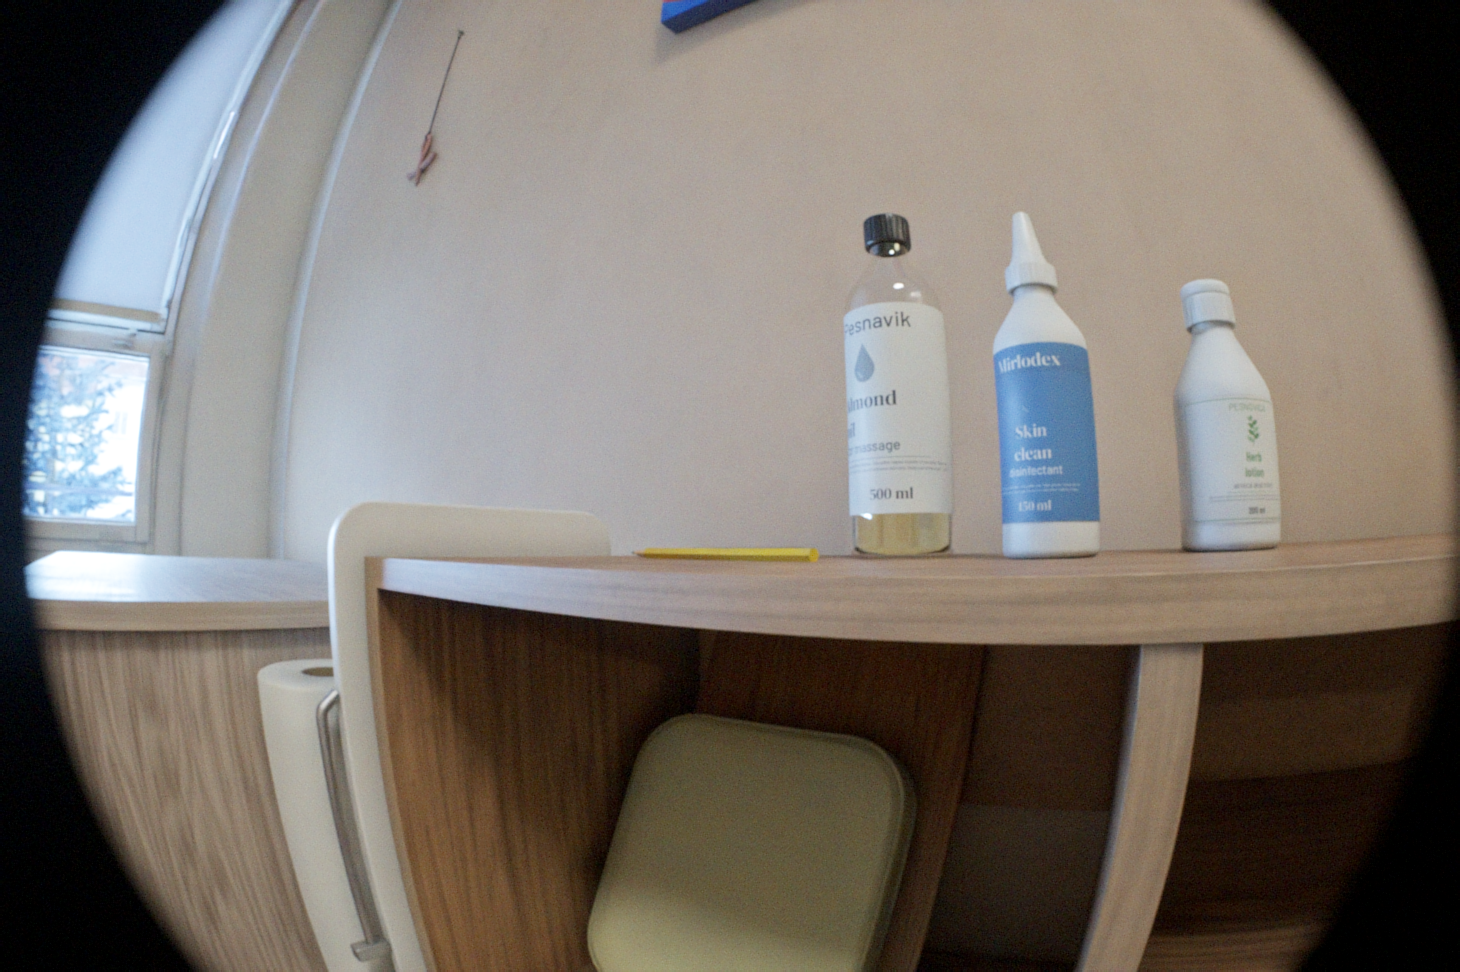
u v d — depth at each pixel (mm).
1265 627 123
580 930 449
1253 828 267
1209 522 263
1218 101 367
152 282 1075
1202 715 372
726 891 408
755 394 612
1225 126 367
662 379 673
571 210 776
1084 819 427
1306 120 316
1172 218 406
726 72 654
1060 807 424
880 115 550
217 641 373
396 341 1017
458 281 914
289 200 1431
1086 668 426
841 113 572
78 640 258
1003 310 489
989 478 493
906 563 290
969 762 469
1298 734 322
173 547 1236
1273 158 344
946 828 403
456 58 1065
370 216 1177
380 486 1013
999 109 485
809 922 369
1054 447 284
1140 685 143
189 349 1267
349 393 1124
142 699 303
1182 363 408
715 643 585
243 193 1287
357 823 332
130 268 1000
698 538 638
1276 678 340
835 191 574
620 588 235
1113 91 424
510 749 420
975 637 167
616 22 776
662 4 674
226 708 371
